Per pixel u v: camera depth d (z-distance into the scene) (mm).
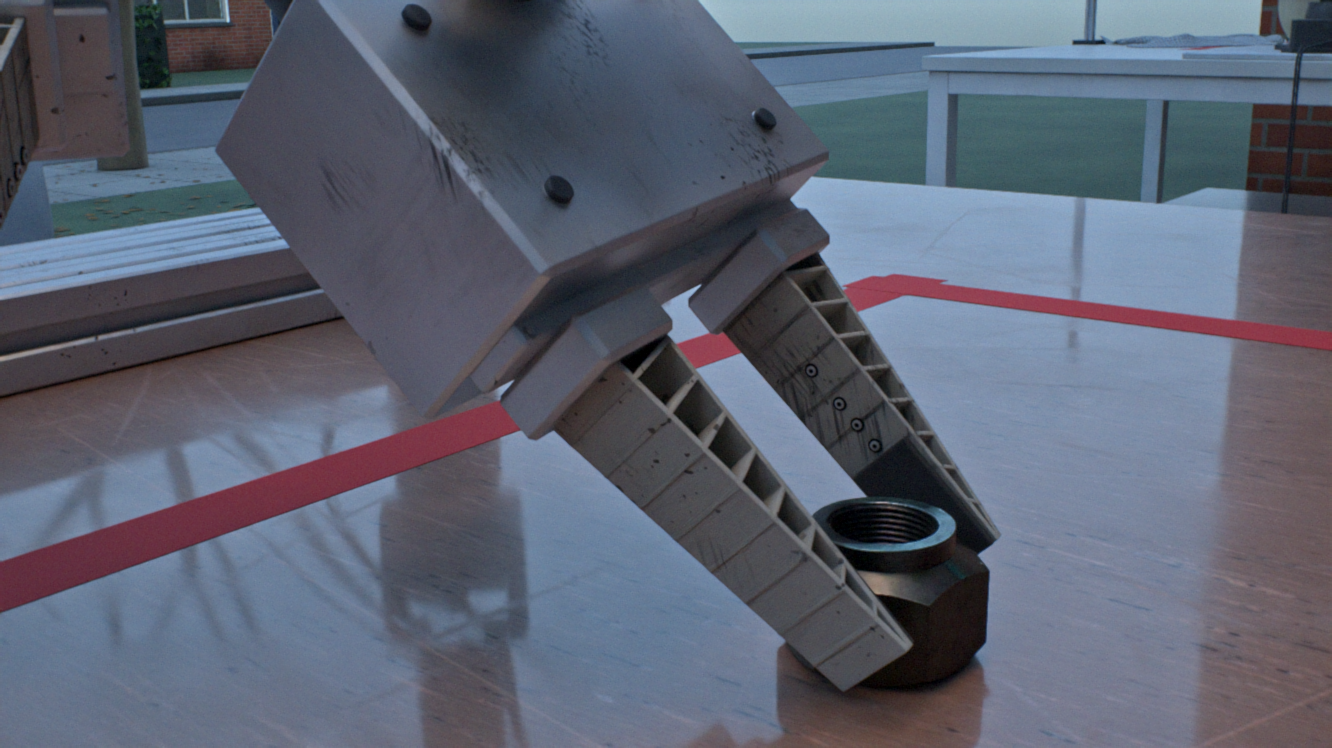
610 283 275
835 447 318
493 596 327
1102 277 686
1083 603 315
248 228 656
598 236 254
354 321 270
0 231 1762
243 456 436
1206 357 529
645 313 265
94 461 434
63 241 626
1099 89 2338
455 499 393
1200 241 783
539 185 252
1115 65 2300
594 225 255
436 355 261
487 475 413
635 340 258
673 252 295
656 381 275
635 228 262
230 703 278
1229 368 512
